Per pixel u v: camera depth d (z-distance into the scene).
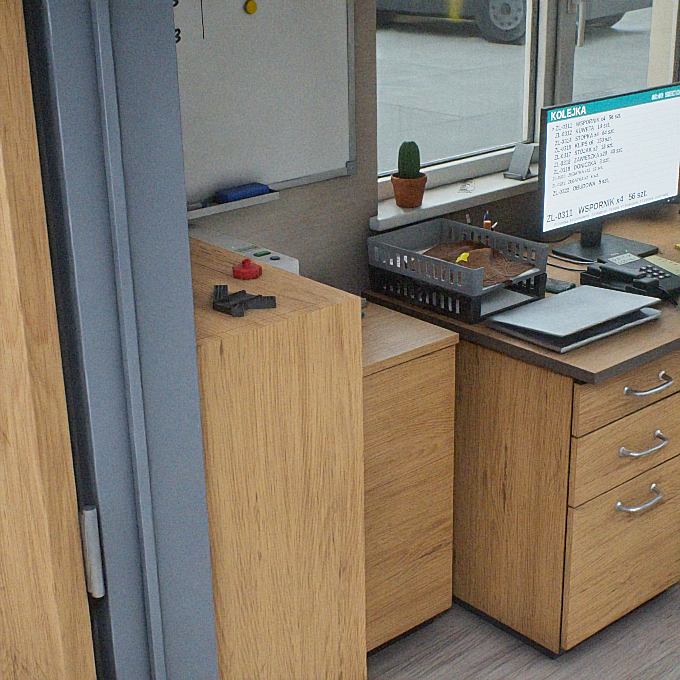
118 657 1.293
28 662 1.293
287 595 1.547
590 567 2.711
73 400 1.209
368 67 2.830
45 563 1.212
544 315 2.664
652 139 3.158
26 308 1.115
